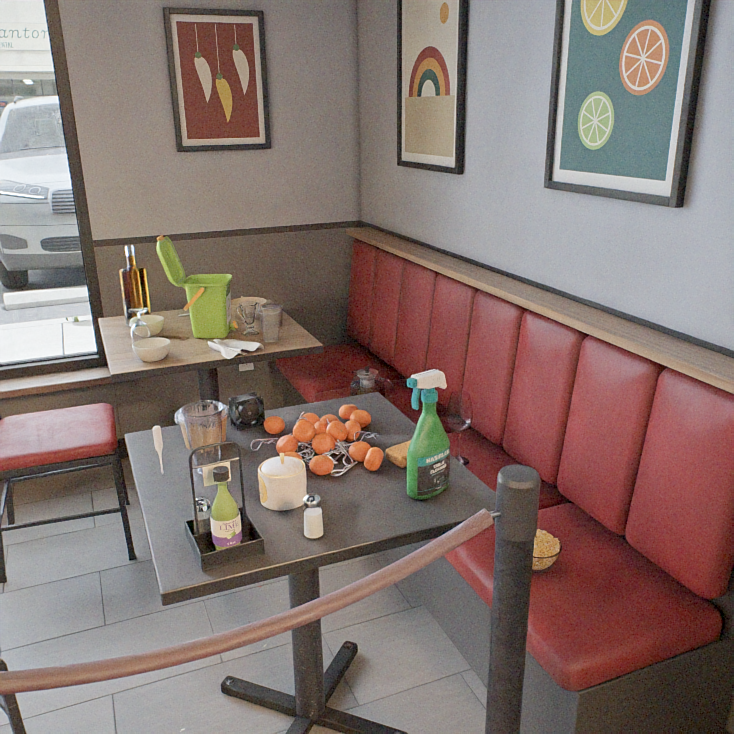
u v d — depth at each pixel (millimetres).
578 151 1905
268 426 1795
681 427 1569
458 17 2330
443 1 2424
